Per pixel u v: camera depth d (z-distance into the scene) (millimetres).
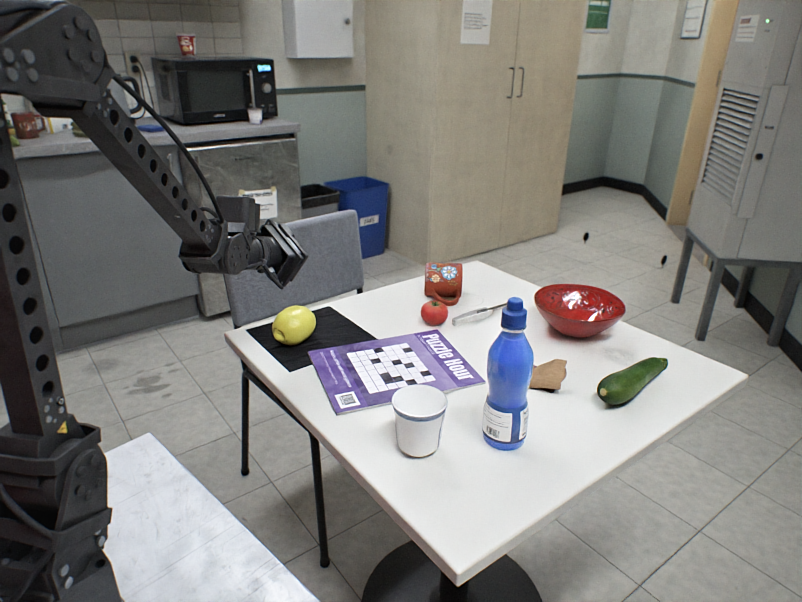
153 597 597
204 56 2935
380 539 1615
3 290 466
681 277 3008
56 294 2374
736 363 2513
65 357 2496
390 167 3563
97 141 592
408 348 1107
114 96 2515
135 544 658
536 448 852
